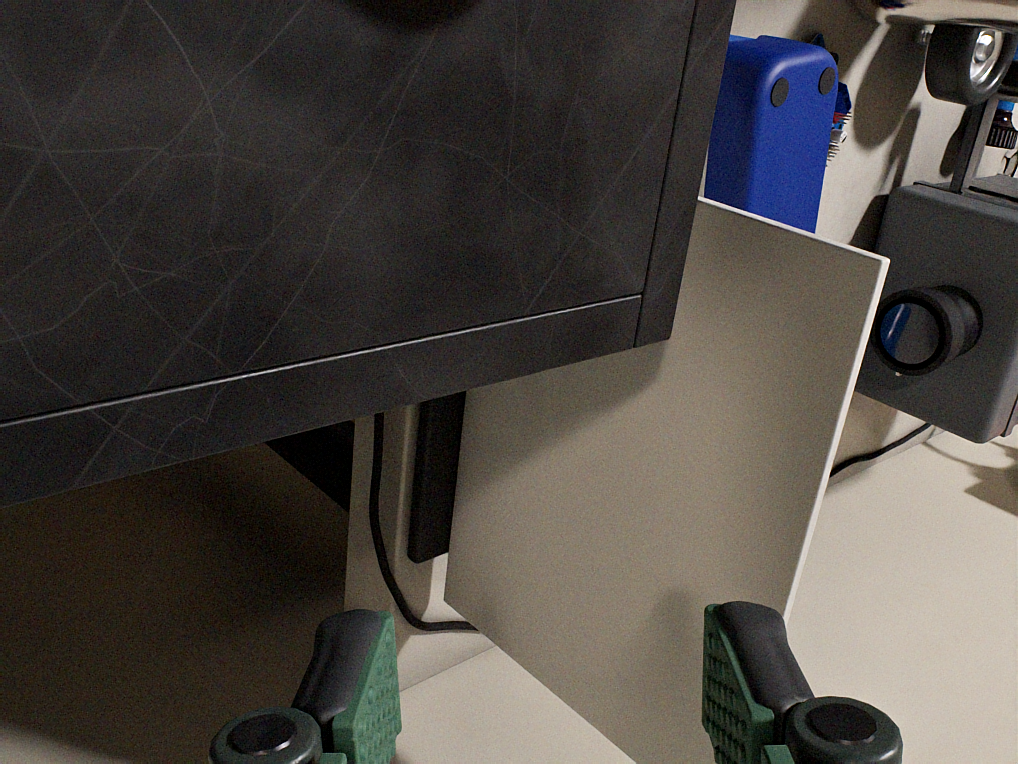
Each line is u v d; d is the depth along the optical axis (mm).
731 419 314
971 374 577
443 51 181
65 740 427
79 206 148
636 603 362
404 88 178
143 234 156
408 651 466
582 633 387
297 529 593
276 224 171
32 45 135
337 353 191
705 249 309
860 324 275
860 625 573
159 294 162
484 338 216
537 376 378
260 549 570
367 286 189
